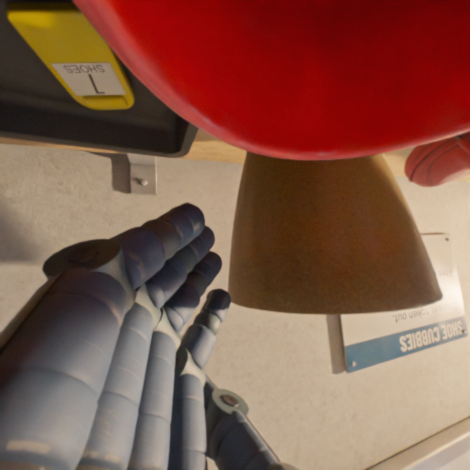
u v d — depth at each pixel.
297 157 0.067
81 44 0.107
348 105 0.066
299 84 0.065
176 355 0.086
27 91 0.139
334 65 0.066
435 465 0.310
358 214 0.110
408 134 0.064
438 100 0.060
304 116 0.066
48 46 0.107
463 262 0.426
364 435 0.304
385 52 0.063
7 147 0.215
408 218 0.119
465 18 0.055
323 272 0.105
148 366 0.061
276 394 0.271
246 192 0.151
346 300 0.100
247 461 0.063
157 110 0.165
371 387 0.318
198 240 0.086
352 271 0.103
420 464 0.302
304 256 0.111
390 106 0.064
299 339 0.291
